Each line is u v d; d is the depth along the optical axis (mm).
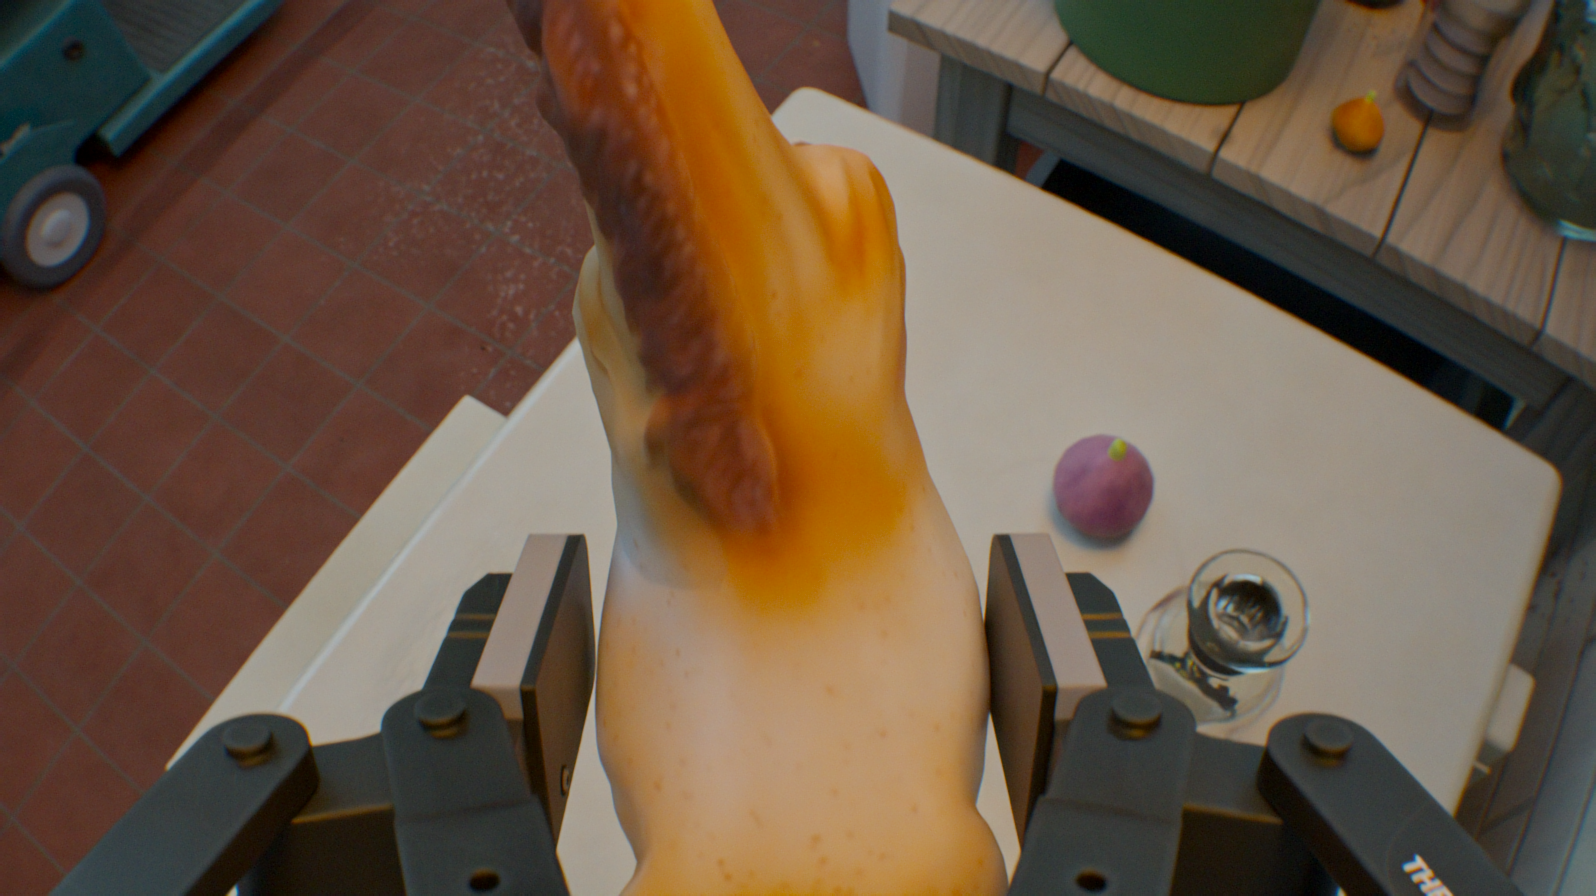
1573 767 607
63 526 1614
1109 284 698
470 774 112
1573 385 680
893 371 145
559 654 141
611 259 129
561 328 1734
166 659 1517
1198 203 785
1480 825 709
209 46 1897
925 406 664
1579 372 646
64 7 1620
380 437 1662
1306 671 586
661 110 115
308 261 1813
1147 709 117
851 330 139
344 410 1685
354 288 1784
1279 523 625
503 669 130
